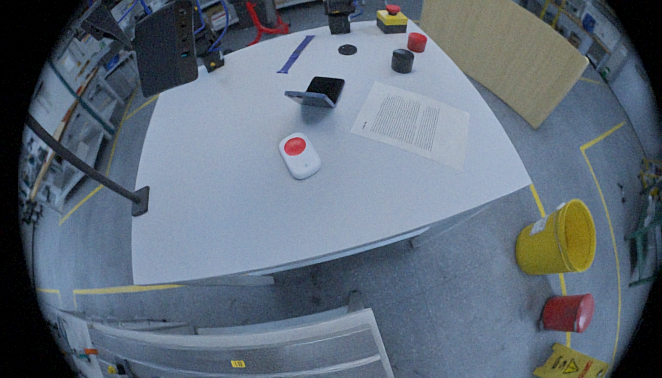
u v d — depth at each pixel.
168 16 0.096
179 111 0.449
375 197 0.340
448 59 0.468
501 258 1.071
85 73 2.119
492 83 1.492
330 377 0.244
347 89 0.427
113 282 1.053
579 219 0.753
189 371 0.240
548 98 1.107
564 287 0.920
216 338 0.291
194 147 0.398
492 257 1.080
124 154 1.544
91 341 0.202
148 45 0.107
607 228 1.000
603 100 1.745
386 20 0.468
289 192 0.349
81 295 0.936
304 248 0.316
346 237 0.320
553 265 0.734
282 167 0.367
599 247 0.959
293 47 0.504
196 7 0.297
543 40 0.810
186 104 0.455
